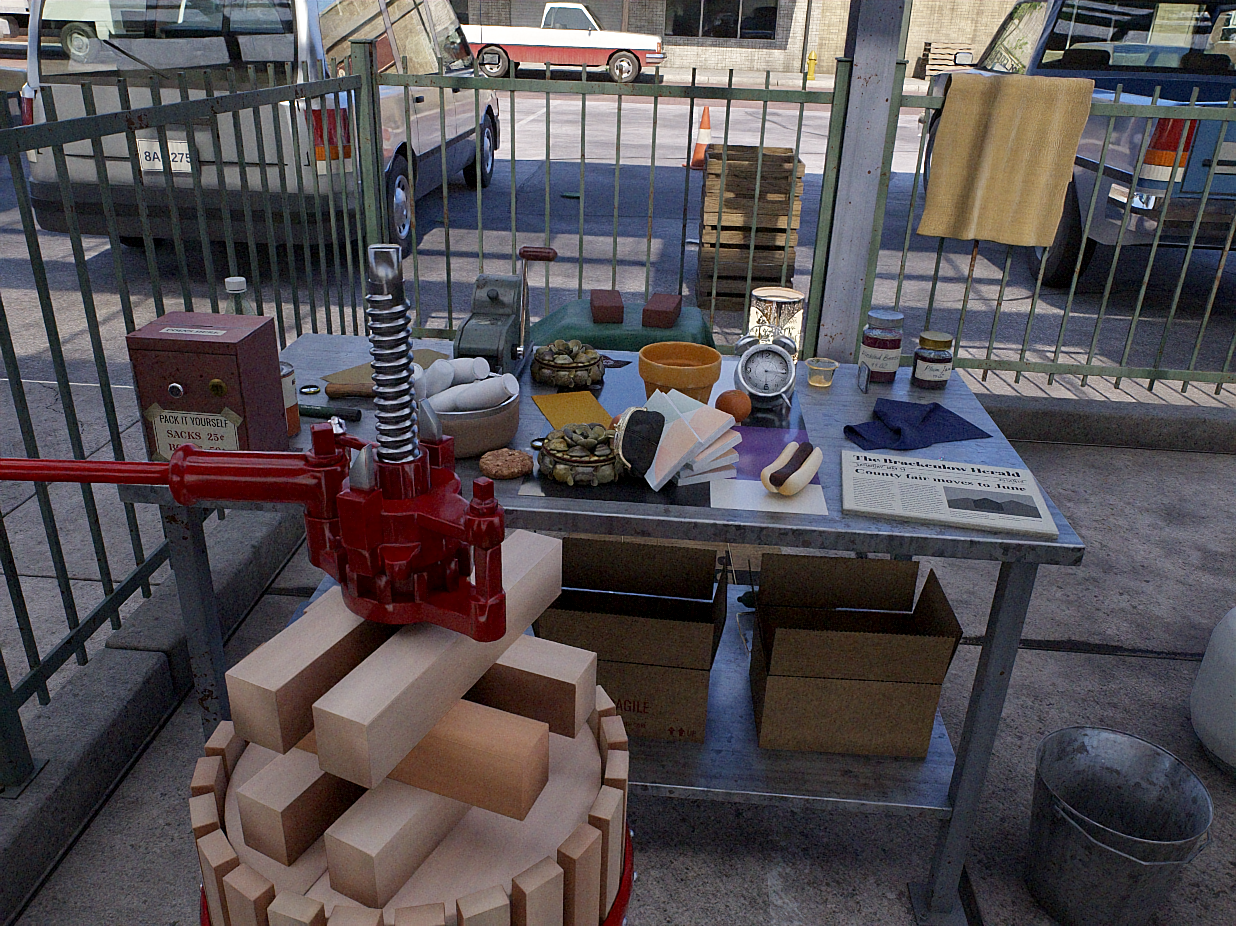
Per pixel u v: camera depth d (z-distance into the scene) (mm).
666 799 1939
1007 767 2057
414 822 761
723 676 1912
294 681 719
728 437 1484
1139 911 1628
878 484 1477
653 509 1395
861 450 1616
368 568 728
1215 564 2886
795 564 1825
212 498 808
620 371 1934
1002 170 3359
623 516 1377
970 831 1620
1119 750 1770
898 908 1718
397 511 725
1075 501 3243
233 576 2417
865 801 1617
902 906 1723
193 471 797
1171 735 2170
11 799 1707
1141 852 1545
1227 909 1740
